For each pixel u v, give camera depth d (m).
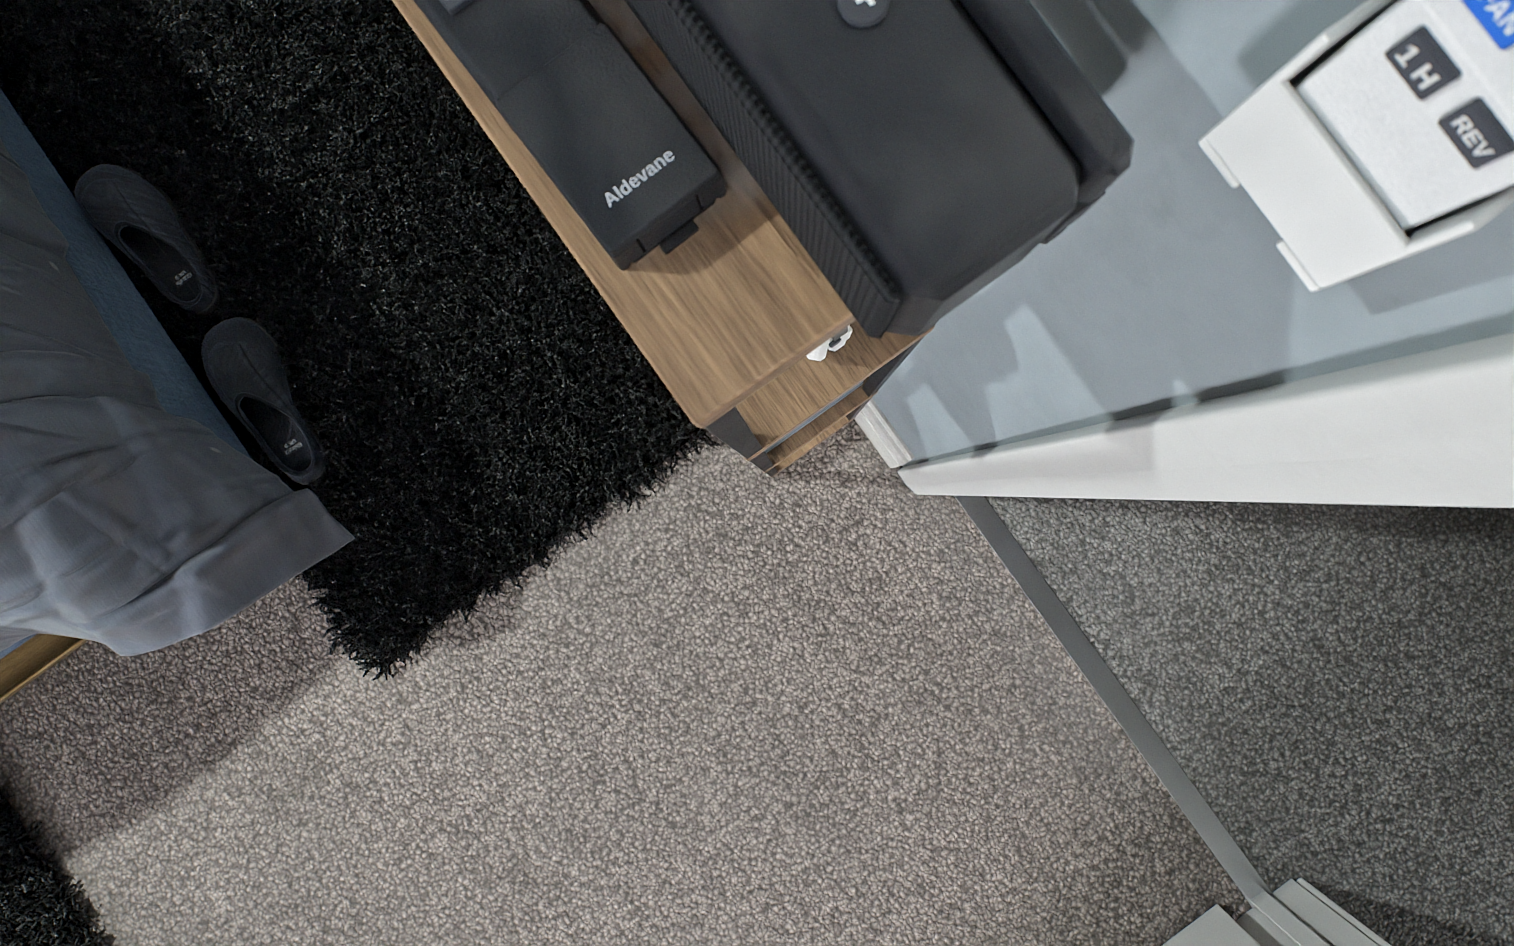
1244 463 0.310
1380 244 0.177
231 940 1.178
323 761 1.192
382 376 1.215
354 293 1.197
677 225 0.238
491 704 1.198
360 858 1.185
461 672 1.200
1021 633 1.206
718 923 1.181
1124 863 1.187
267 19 1.218
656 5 0.204
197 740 1.194
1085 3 0.248
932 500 1.217
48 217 1.026
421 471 1.180
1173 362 0.336
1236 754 1.197
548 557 1.191
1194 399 0.339
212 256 1.208
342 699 1.198
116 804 1.188
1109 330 0.367
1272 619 1.208
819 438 1.151
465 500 1.188
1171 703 1.200
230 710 1.196
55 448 0.769
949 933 1.181
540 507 1.174
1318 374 0.261
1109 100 0.267
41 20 1.228
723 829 1.188
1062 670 1.203
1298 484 0.290
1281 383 0.281
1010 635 1.206
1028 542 1.213
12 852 1.162
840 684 1.201
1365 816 1.192
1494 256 0.183
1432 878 1.187
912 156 0.180
